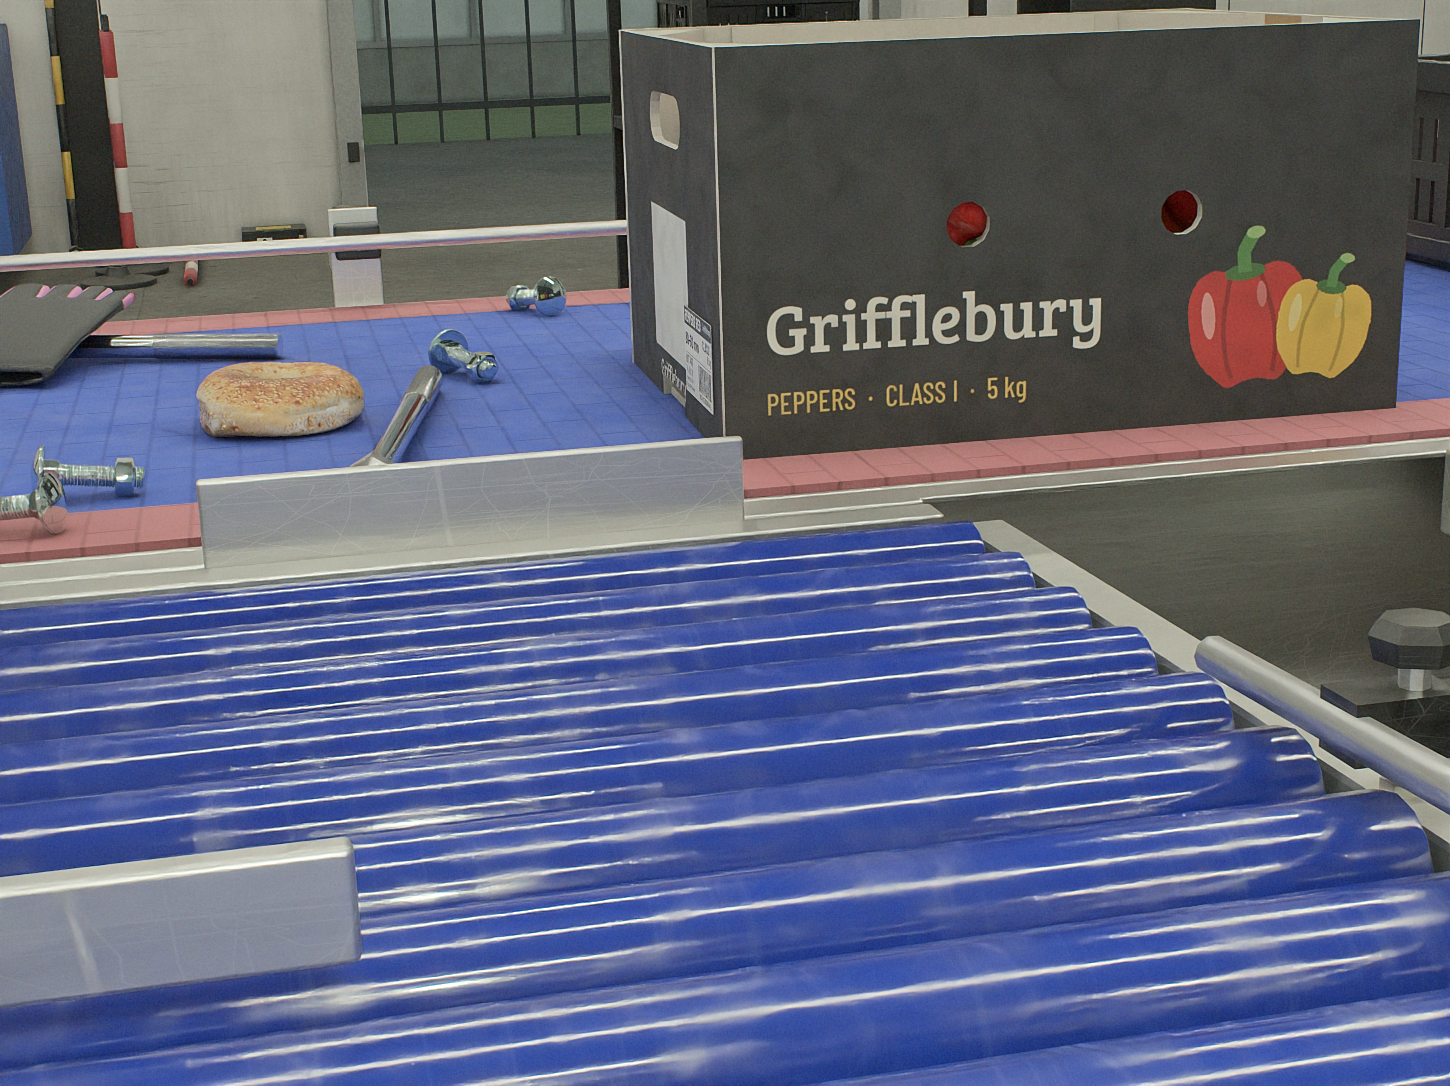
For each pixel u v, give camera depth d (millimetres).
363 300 1705
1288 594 1153
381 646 844
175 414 1291
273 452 1183
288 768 717
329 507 971
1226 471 1097
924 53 1094
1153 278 1155
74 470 1082
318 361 1448
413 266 8086
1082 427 1170
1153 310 1160
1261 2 9375
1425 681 634
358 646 843
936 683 767
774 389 1126
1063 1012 519
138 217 8517
